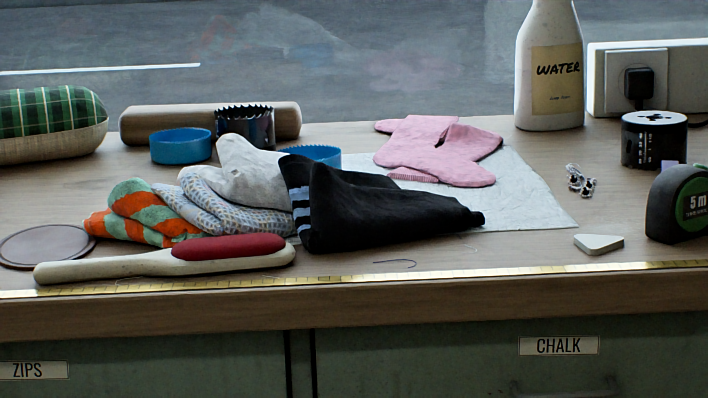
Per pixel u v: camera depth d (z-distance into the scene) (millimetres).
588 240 1205
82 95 1606
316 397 1324
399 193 1277
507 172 1471
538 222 1283
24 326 1131
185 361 1168
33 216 1375
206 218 1216
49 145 1577
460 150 1551
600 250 1184
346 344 1168
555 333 1171
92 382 1171
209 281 1154
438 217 1242
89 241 1271
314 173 1230
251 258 1168
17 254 1238
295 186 1247
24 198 1445
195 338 1162
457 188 1415
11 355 1161
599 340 1173
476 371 1179
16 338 1134
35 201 1431
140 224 1256
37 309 1127
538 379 1183
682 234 1206
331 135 1685
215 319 1134
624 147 1475
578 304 1140
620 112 1710
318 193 1221
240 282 1145
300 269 1176
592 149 1561
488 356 1175
